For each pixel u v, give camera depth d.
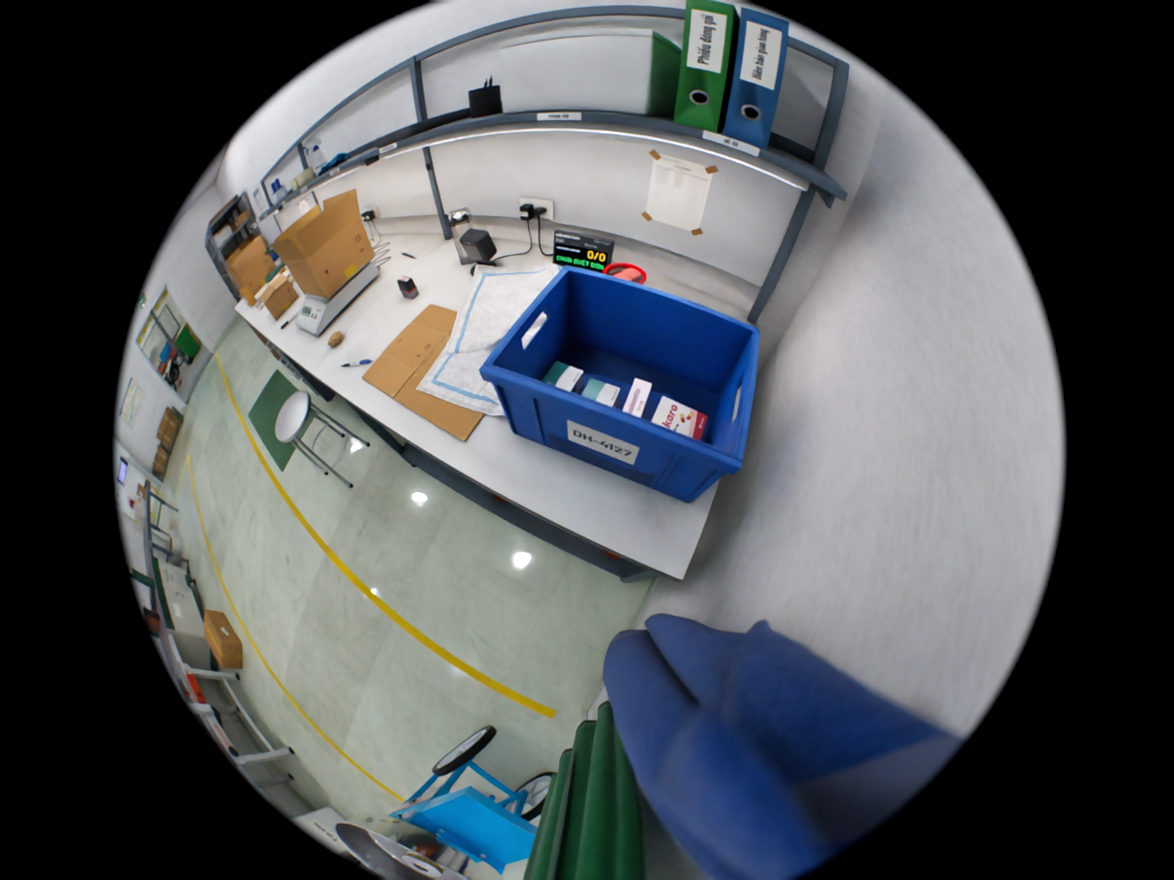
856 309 0.381
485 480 0.622
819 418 0.459
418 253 0.999
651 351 0.688
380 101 0.384
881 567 0.192
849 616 0.204
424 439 0.656
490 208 0.843
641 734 0.178
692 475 0.505
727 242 0.660
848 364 0.390
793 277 0.675
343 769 0.657
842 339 0.427
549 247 0.969
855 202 0.357
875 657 0.138
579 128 0.360
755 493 0.653
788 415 0.621
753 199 0.513
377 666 1.077
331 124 0.413
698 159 0.484
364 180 0.768
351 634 1.128
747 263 0.683
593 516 0.599
